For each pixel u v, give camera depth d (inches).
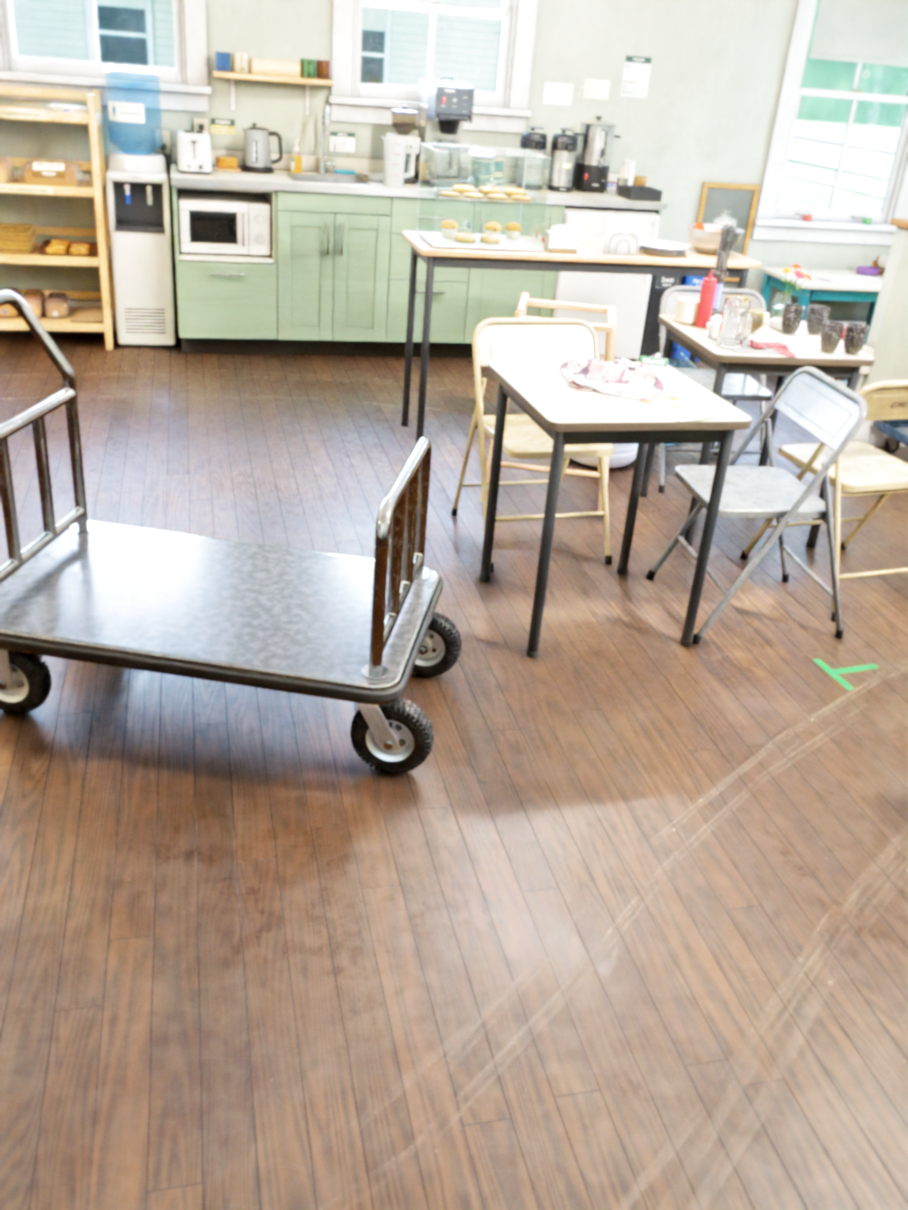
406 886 87.00
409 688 114.08
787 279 252.95
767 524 145.55
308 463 172.77
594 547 151.28
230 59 216.23
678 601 137.83
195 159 211.28
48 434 175.67
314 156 231.80
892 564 153.93
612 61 237.15
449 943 81.78
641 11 233.67
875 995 80.34
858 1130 69.81
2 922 80.25
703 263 176.44
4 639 95.85
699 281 243.90
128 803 93.67
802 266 270.35
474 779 100.58
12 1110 66.51
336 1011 75.21
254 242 219.05
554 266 172.70
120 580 106.57
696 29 237.99
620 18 233.37
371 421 194.68
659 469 172.89
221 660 94.42
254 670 93.67
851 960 83.38
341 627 101.47
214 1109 67.63
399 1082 70.43
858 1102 71.74
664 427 110.79
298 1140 66.16
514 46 231.19
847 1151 68.37
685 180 253.32
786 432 208.17
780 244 266.25
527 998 77.56
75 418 110.52
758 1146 68.21
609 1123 68.88
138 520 147.70
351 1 219.52
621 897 87.76
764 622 134.34
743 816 98.64
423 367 175.36
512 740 106.82
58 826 90.30
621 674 120.10
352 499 160.46
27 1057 69.98
